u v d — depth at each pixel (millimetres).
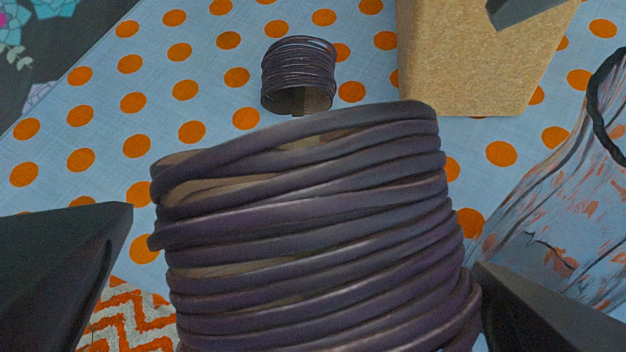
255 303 81
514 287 91
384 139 82
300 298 116
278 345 81
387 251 81
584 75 410
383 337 79
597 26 436
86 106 430
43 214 80
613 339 76
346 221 80
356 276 80
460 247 94
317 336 80
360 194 78
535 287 94
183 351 95
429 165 87
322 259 79
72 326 75
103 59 457
